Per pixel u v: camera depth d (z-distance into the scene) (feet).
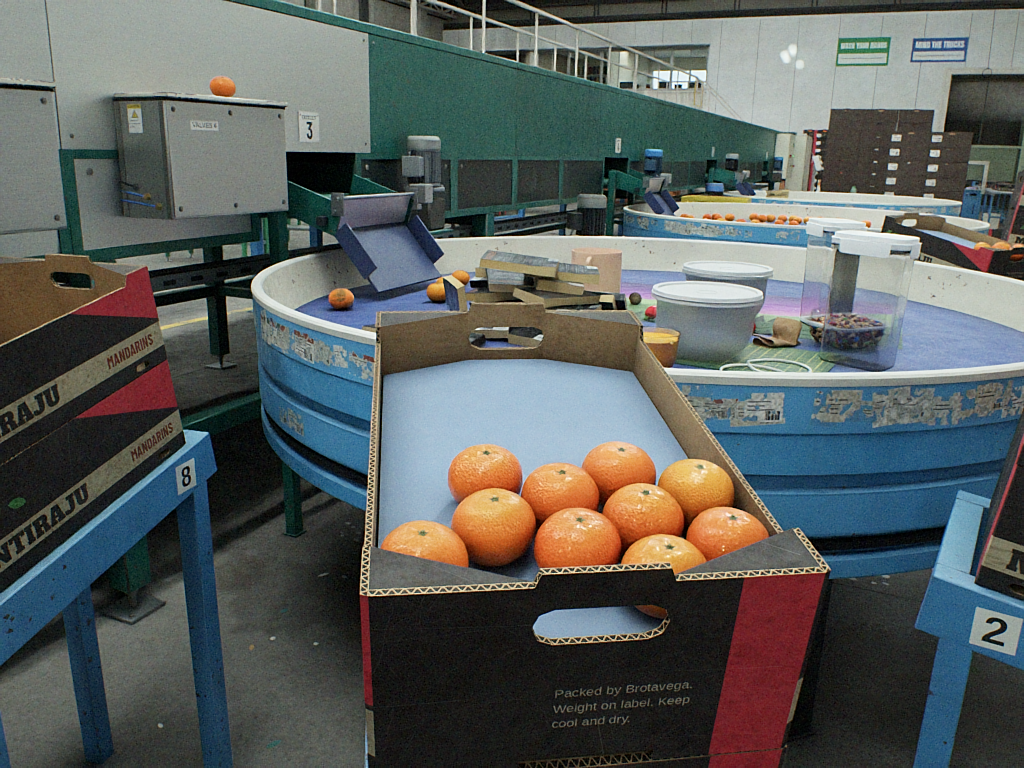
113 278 4.131
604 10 90.341
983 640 3.216
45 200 5.333
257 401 8.289
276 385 5.772
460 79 11.107
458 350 3.134
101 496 4.002
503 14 95.284
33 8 5.624
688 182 23.667
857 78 80.559
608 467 2.166
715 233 13.828
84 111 6.098
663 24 87.121
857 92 80.857
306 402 5.326
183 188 6.369
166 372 4.400
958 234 10.846
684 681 1.800
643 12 88.649
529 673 1.730
